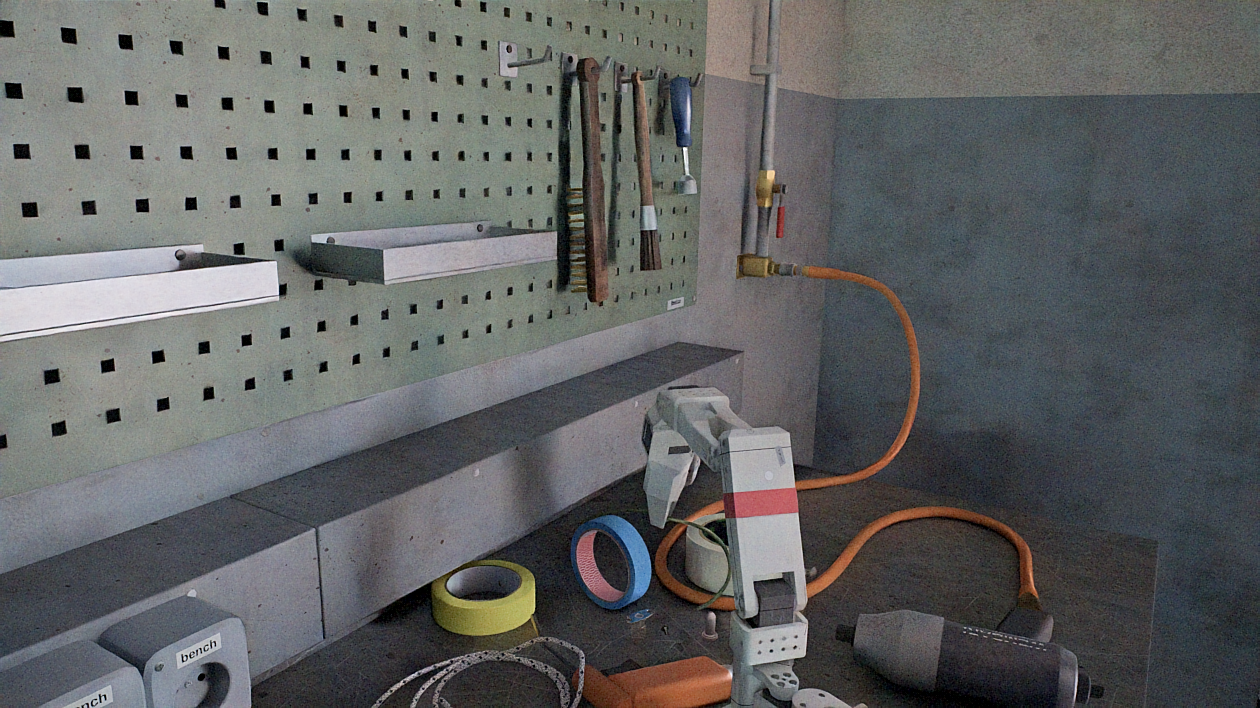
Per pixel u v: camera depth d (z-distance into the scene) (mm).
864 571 1033
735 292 1584
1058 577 1026
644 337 1330
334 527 710
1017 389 1806
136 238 641
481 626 876
